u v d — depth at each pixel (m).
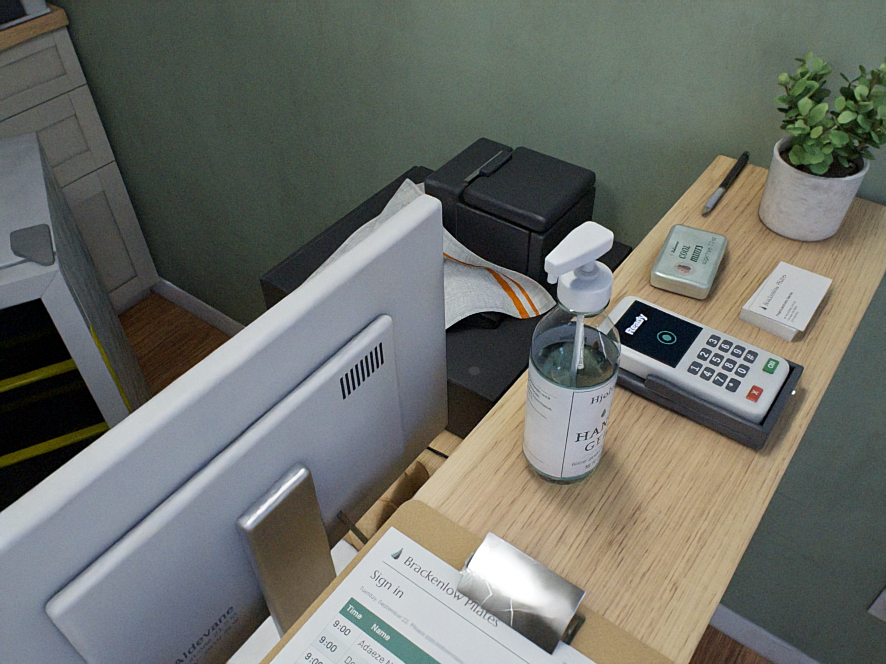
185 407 0.484
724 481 0.594
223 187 1.772
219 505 0.532
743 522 0.567
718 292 0.755
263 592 0.626
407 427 0.762
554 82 1.053
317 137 1.448
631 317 0.679
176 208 1.983
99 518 0.461
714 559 0.546
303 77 1.372
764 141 0.920
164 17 1.525
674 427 0.634
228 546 0.562
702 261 0.759
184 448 0.498
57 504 0.431
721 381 0.621
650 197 1.067
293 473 0.584
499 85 1.114
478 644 0.501
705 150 0.974
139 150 1.921
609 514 0.575
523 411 0.650
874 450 1.083
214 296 2.157
